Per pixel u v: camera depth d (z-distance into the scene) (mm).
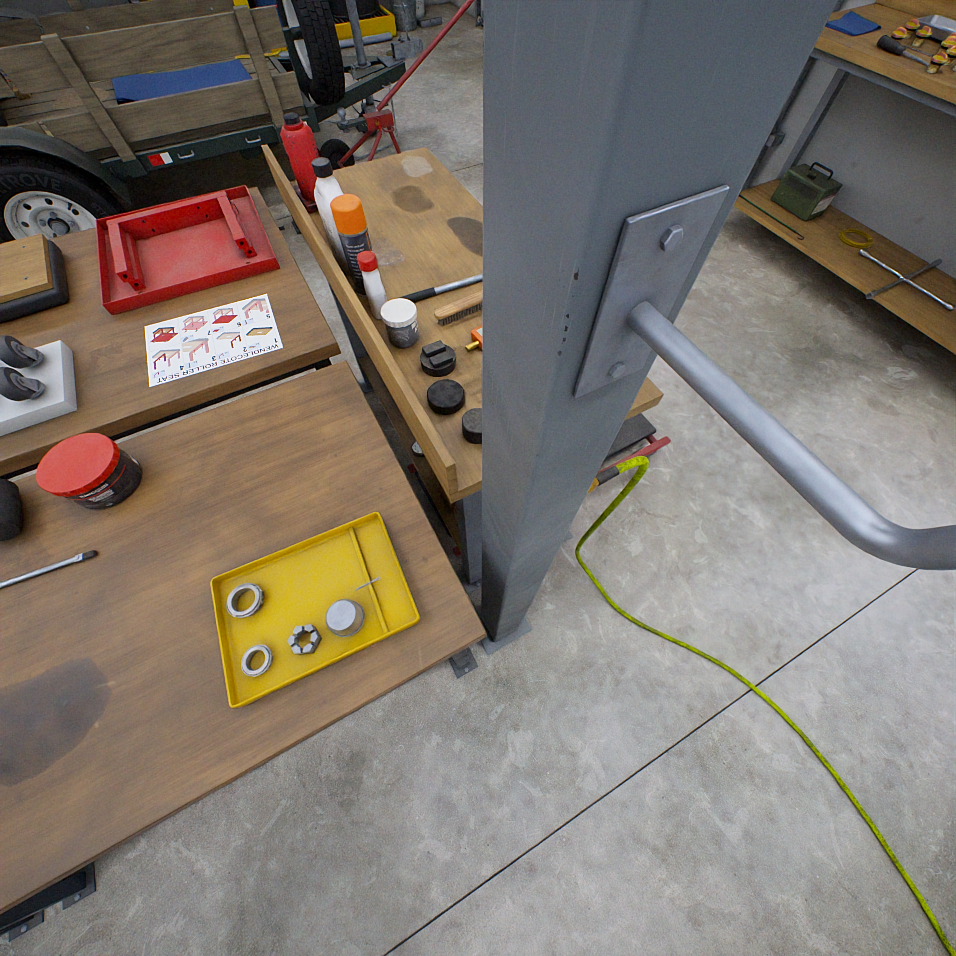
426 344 922
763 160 2630
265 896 1118
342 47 4038
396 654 614
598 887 1126
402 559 684
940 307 1954
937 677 1374
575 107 156
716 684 1365
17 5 3471
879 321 2196
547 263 214
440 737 1293
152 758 552
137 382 869
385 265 1057
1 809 526
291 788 1231
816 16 150
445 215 1165
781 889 1124
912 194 2109
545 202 194
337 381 870
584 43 141
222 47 1970
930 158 2004
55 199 2006
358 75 2783
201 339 929
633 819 1196
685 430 1857
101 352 910
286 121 1022
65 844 510
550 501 457
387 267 1053
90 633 628
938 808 1208
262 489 747
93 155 2087
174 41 1887
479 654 1409
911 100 1981
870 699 1343
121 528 711
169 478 758
